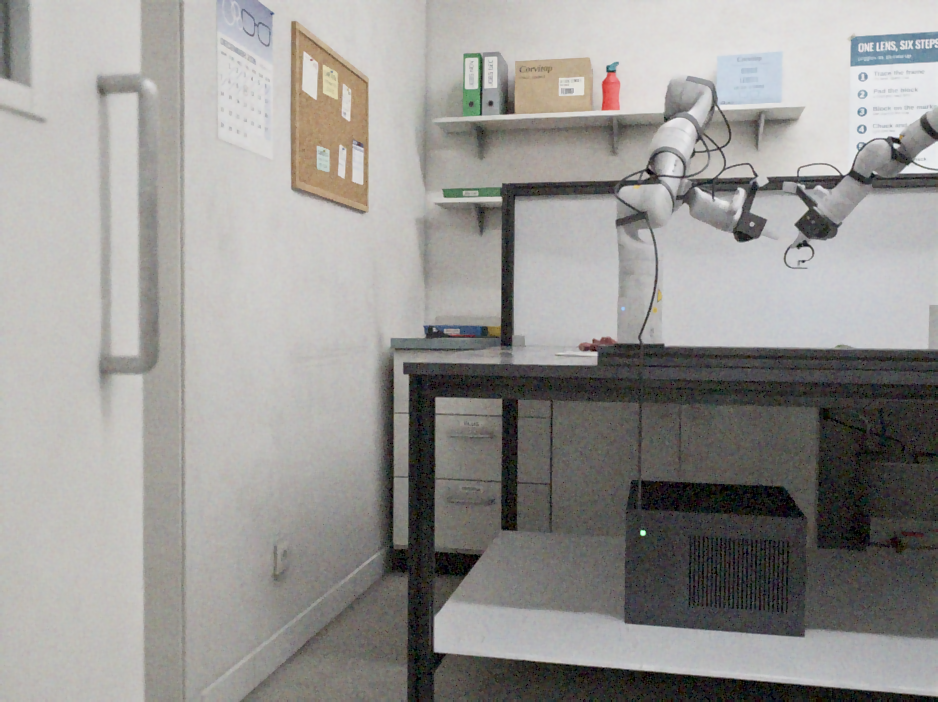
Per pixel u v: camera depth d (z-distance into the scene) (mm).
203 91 2049
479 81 3614
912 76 3448
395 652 2573
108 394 834
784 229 2912
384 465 3385
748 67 3401
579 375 1839
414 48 3696
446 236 3878
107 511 835
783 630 2066
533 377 1869
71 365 778
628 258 1826
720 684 2364
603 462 3141
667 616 2121
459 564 3341
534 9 3763
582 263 3053
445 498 3272
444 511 3275
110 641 842
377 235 3268
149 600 1998
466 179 3851
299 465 2609
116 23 840
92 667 814
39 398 736
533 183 3039
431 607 1963
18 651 714
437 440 3272
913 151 2108
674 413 3081
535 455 3193
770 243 2923
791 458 3001
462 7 3831
